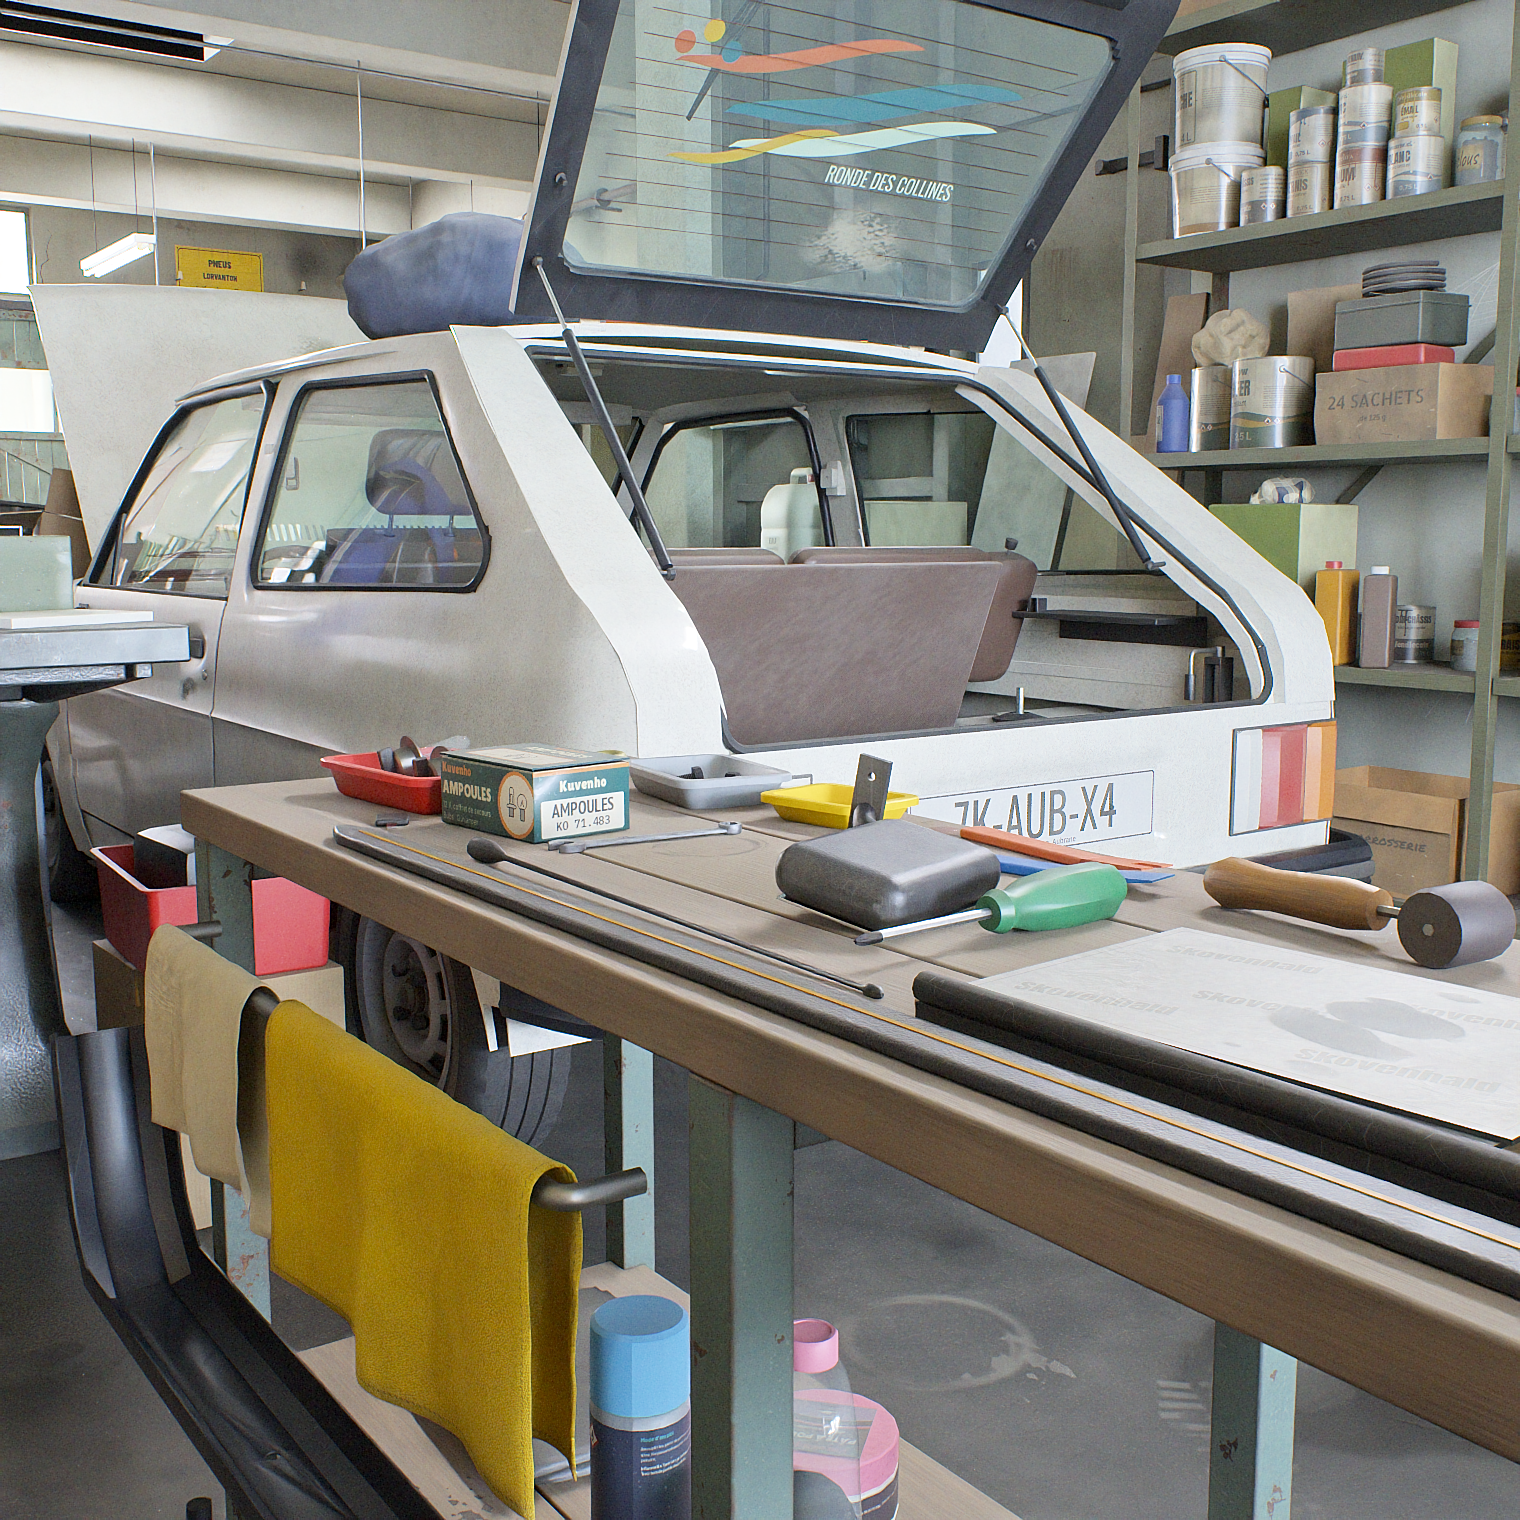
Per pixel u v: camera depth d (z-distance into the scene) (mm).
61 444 12673
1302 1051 646
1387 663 3382
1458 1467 1810
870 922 869
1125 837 2630
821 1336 956
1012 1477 1792
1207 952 798
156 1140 1429
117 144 11544
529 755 1201
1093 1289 2237
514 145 10900
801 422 3943
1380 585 3368
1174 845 2691
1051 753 2502
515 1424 805
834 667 3093
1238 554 2976
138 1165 1417
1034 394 3220
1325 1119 555
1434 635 3558
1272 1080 579
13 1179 2622
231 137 9845
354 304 3088
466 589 2357
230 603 3152
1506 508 3128
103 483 4366
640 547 2284
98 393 4490
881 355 3140
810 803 1196
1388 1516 1720
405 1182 896
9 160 11289
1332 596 3451
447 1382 886
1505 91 3403
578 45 2396
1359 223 3344
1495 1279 465
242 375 3385
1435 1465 1814
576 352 2519
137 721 3607
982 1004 686
